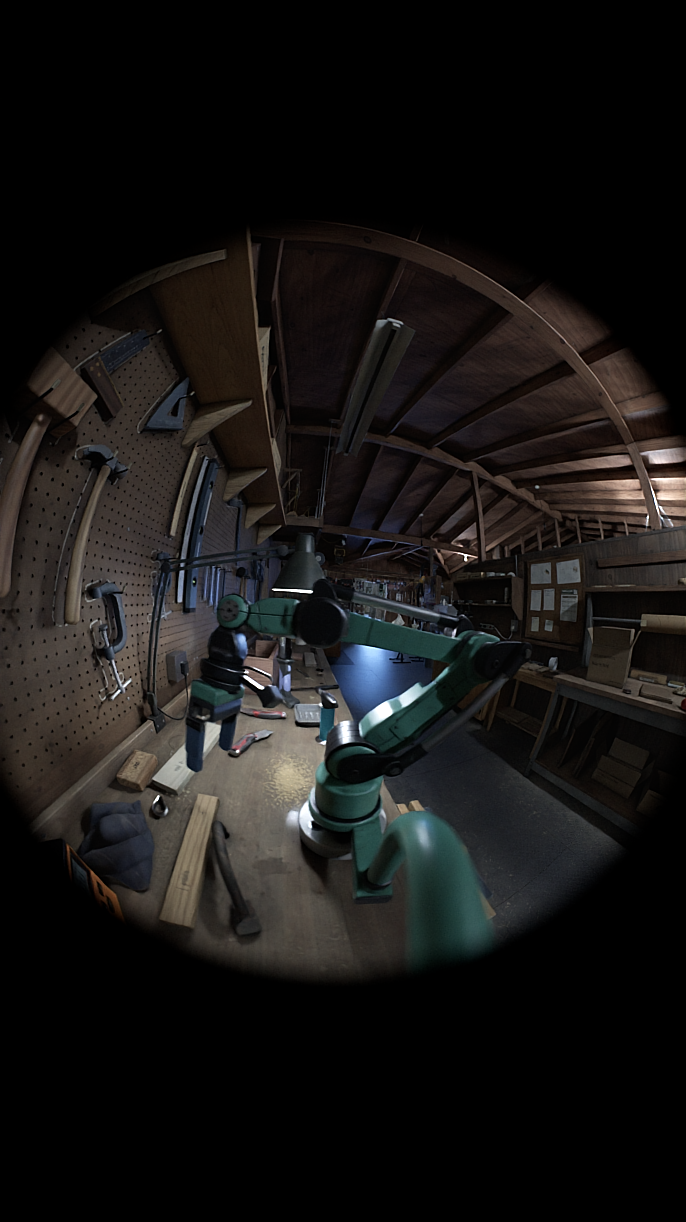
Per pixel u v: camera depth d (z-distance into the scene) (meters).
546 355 0.424
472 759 1.432
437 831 0.057
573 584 1.332
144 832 0.126
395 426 2.246
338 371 1.394
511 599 2.010
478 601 2.867
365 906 0.099
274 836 0.228
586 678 0.810
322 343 0.992
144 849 0.097
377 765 0.216
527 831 0.495
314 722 0.665
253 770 0.410
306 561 0.554
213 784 0.324
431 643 0.268
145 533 0.441
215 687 0.216
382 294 0.446
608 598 0.930
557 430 1.048
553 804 0.584
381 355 0.631
